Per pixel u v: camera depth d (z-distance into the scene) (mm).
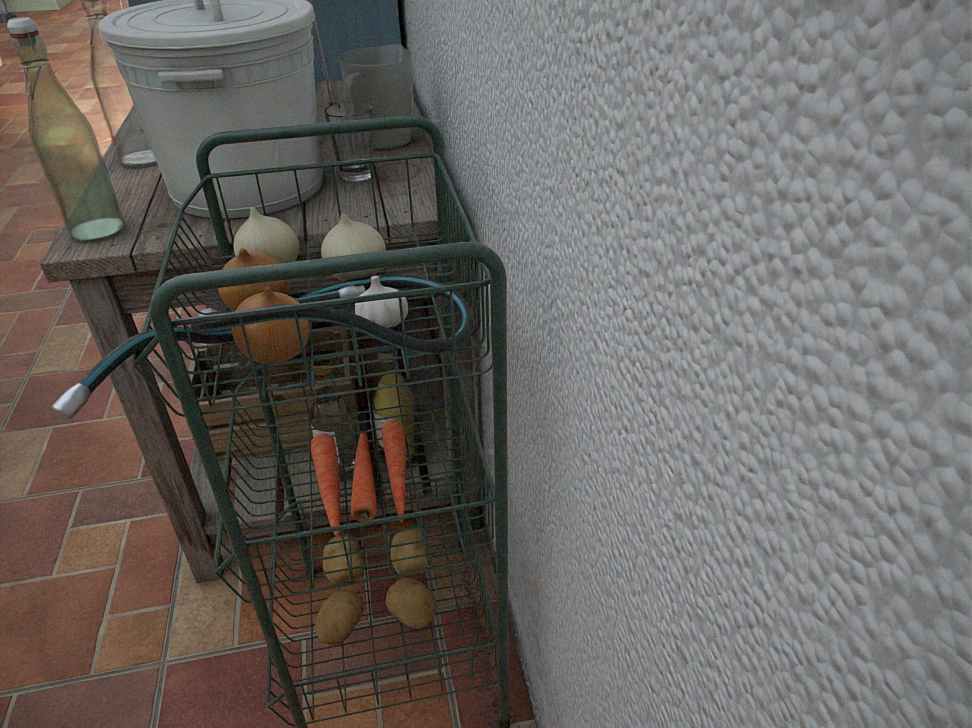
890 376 243
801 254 282
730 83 315
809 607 312
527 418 854
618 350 506
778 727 355
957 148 204
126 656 1195
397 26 1517
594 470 608
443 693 1027
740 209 322
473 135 938
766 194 300
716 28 320
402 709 1113
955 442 220
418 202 1021
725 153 327
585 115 505
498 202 842
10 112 3558
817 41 255
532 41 608
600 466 589
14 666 1185
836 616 293
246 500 1291
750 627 369
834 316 268
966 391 213
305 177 1015
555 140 583
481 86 843
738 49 305
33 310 2071
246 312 606
